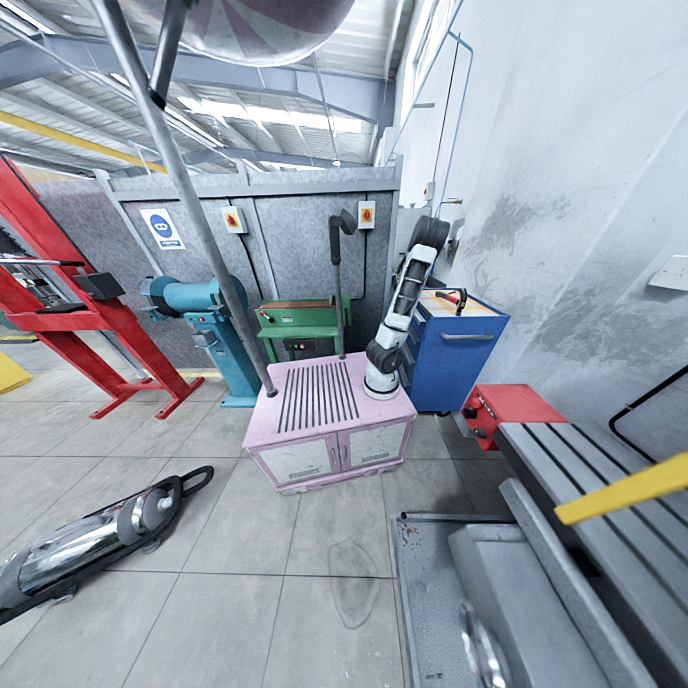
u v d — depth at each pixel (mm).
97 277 1037
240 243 1180
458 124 1679
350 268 1258
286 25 373
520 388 511
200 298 1068
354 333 1571
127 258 1247
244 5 332
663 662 198
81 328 1169
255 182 1003
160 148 380
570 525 283
